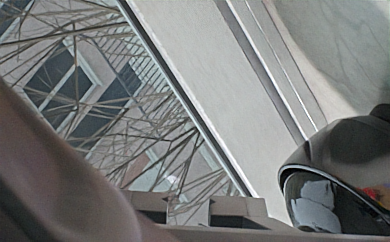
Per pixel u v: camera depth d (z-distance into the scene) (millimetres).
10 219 83
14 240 81
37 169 97
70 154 103
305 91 717
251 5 663
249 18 665
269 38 681
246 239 208
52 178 99
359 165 609
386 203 601
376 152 615
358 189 601
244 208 254
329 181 614
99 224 94
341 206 610
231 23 682
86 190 100
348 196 608
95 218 95
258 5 667
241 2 657
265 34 677
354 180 604
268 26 678
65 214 94
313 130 732
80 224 93
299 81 710
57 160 102
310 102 723
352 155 614
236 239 208
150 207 251
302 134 729
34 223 84
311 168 618
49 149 102
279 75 696
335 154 618
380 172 608
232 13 681
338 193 610
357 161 611
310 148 633
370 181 604
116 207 100
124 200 104
